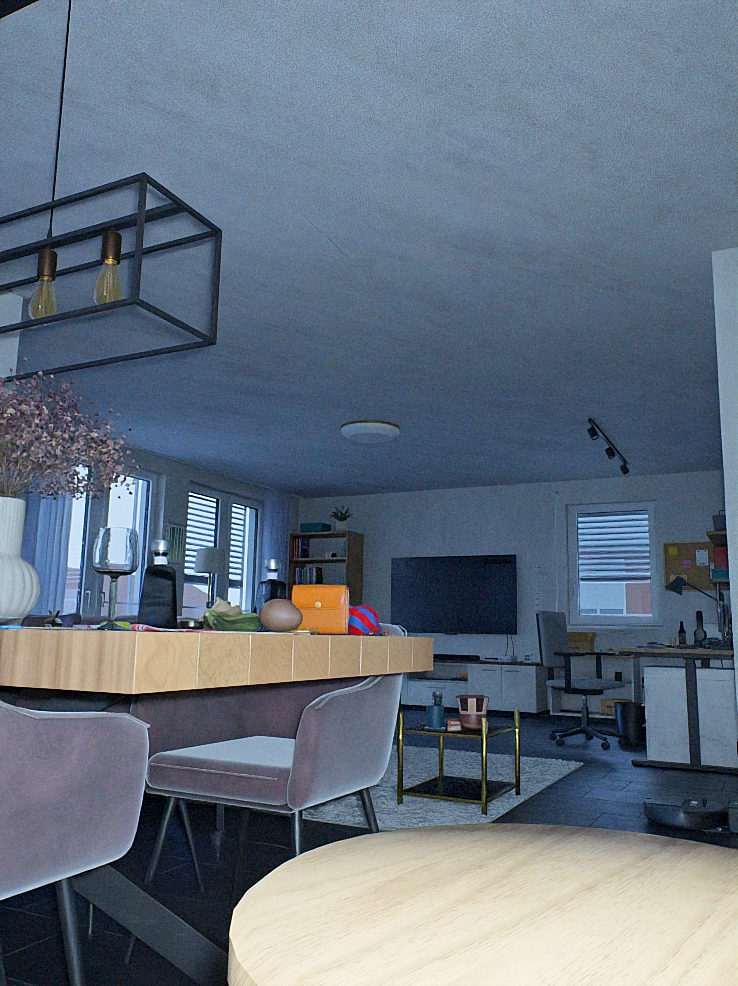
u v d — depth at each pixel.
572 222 3.162
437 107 2.494
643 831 3.234
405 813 3.412
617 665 7.762
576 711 7.607
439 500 8.914
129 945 1.854
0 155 2.800
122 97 2.481
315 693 2.249
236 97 2.468
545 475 8.050
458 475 8.138
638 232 3.230
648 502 7.982
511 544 8.454
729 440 3.228
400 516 9.104
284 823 3.233
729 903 0.377
